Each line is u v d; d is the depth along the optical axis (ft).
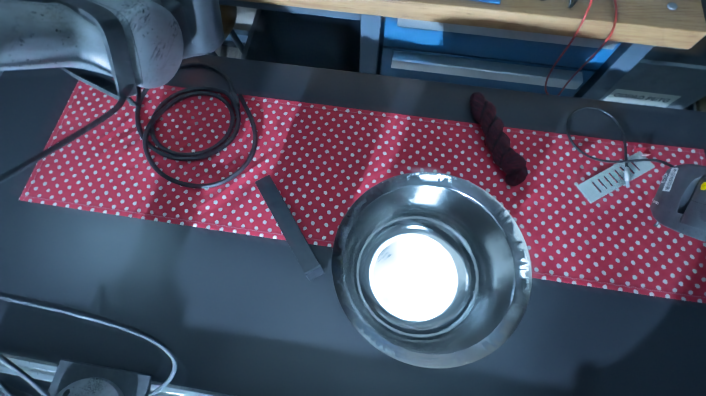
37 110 2.176
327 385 1.639
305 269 1.616
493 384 1.632
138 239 1.888
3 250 1.876
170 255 1.857
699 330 1.701
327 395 1.625
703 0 3.635
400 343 1.478
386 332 1.632
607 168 1.994
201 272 1.824
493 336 1.341
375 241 1.839
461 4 1.951
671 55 4.211
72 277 1.823
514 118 2.116
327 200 1.949
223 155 2.052
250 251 1.859
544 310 1.741
